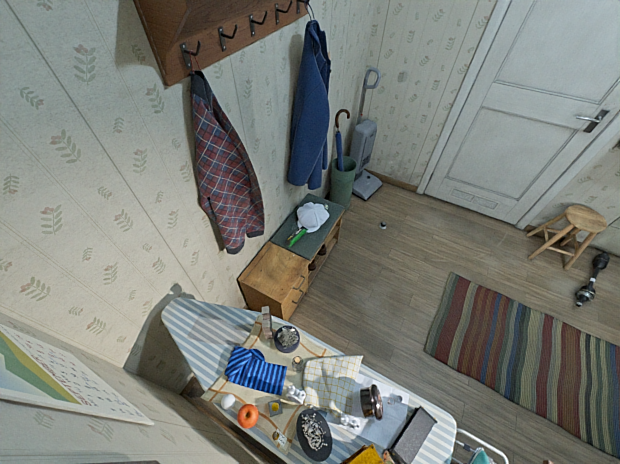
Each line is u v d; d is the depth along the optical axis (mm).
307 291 2070
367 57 2148
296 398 865
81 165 695
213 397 917
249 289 1688
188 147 969
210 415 1551
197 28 807
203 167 998
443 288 2118
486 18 1675
